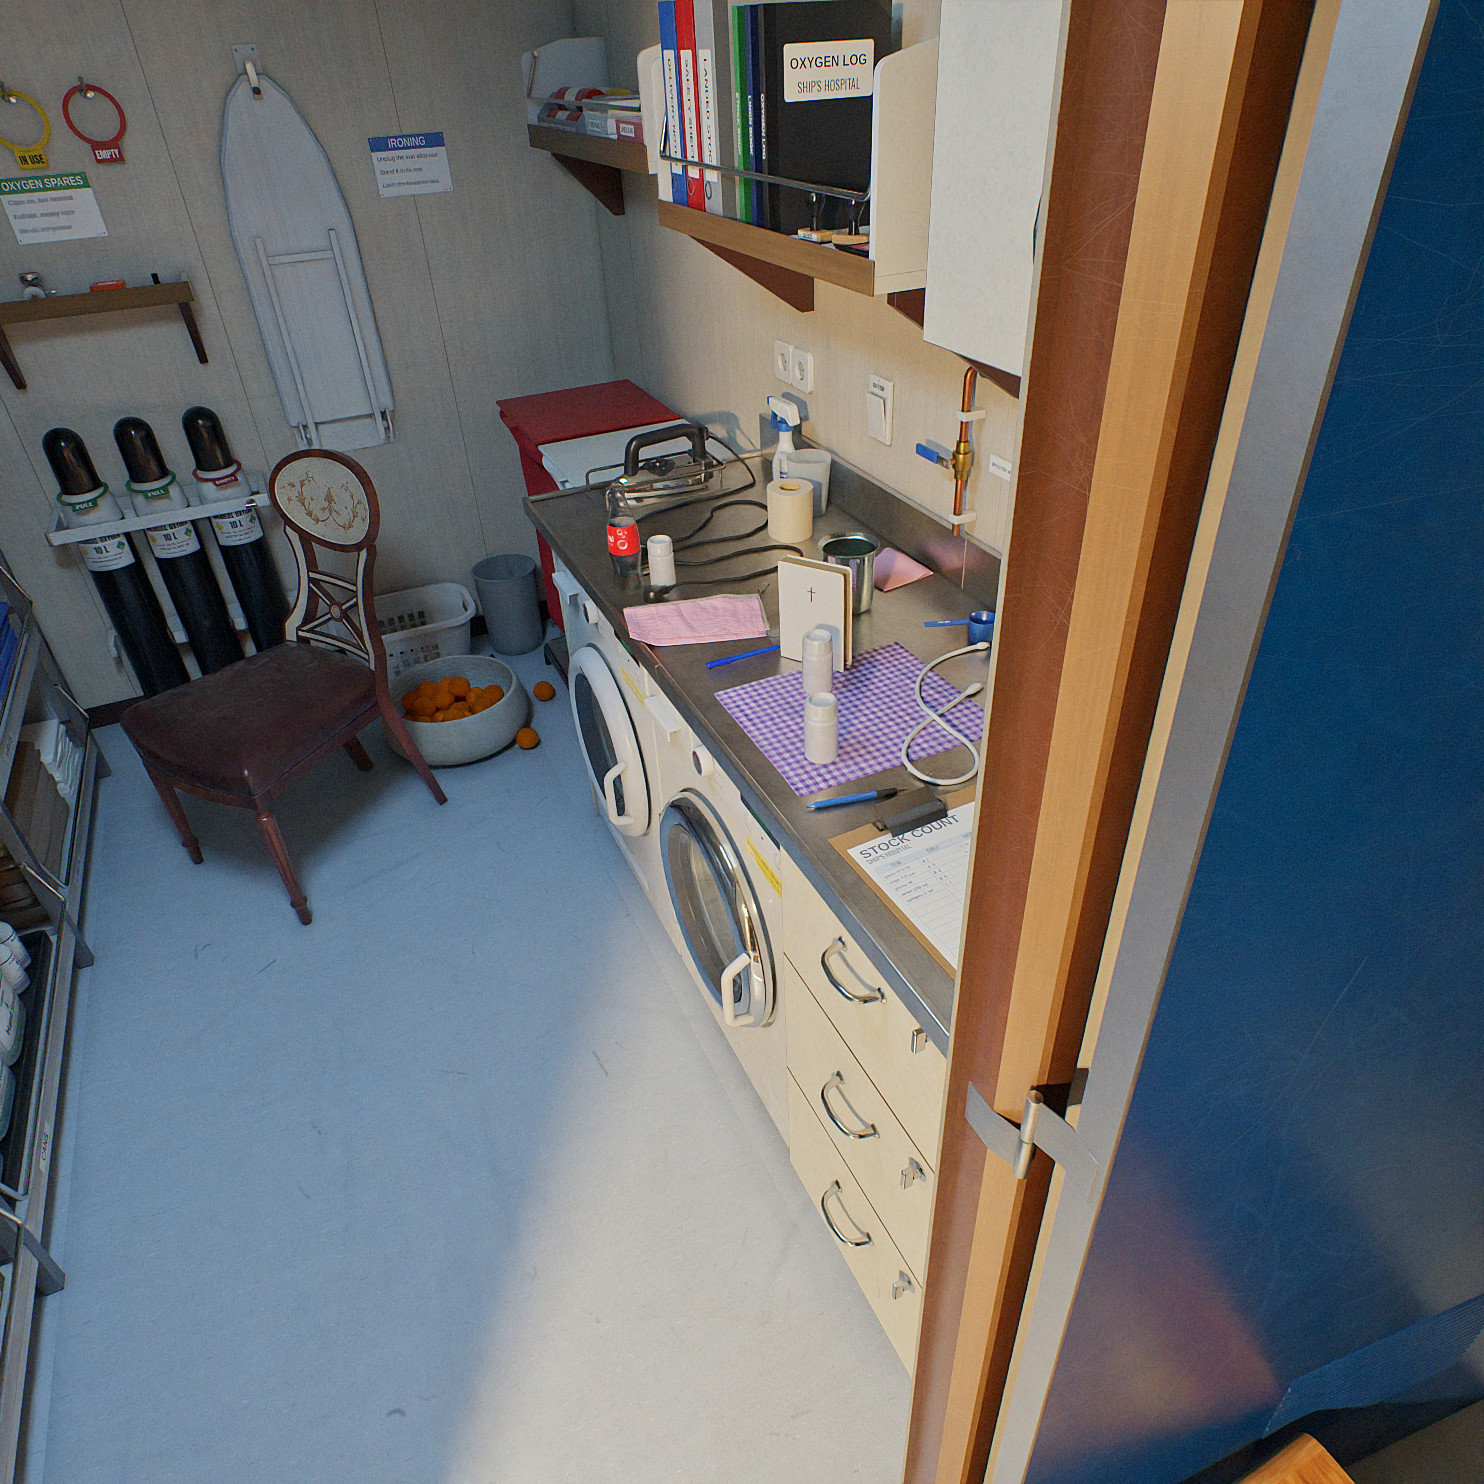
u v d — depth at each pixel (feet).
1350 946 2.171
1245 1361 3.483
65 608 10.196
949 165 3.761
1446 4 1.114
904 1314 4.889
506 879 8.640
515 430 9.533
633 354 10.571
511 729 10.037
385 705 8.558
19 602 9.032
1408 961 2.296
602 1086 6.892
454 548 11.575
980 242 3.722
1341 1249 3.192
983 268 3.746
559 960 7.853
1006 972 2.452
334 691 8.114
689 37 5.393
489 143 9.714
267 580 10.311
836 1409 5.221
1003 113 3.438
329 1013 7.519
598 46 8.970
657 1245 5.969
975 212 3.702
